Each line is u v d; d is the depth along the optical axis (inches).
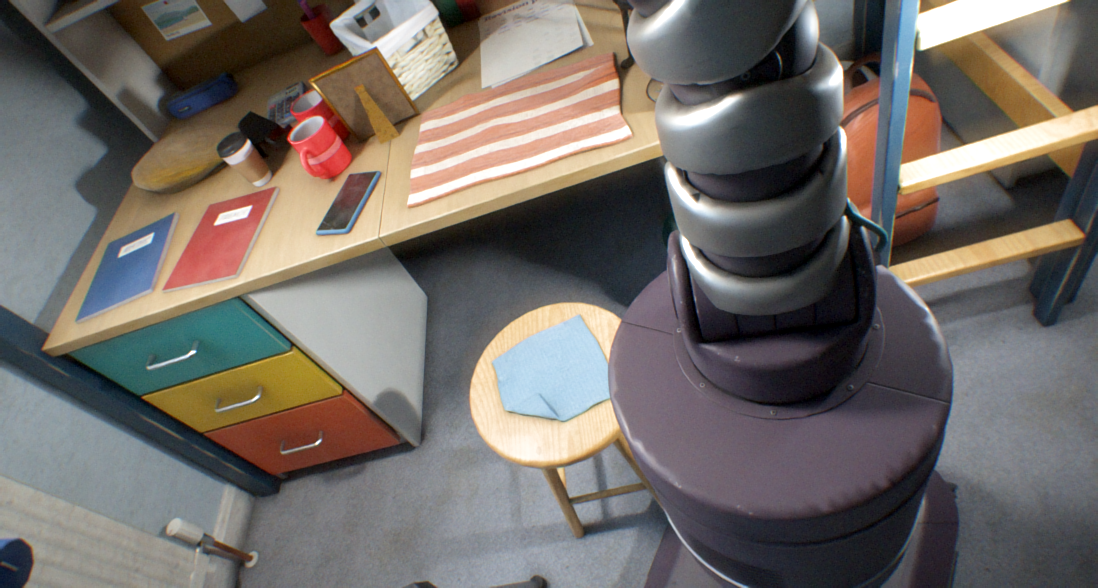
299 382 53.64
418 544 58.49
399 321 68.88
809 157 15.29
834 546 20.76
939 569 37.92
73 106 61.51
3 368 48.40
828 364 19.14
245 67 68.57
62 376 49.28
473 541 56.72
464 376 68.79
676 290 19.33
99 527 49.21
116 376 51.23
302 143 45.06
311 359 53.50
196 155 54.54
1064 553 41.35
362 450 63.74
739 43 12.87
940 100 66.27
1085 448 44.45
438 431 65.54
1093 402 45.98
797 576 23.45
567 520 51.16
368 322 62.05
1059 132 35.75
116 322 46.11
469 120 45.28
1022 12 29.48
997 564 42.26
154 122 64.94
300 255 42.82
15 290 50.98
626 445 43.47
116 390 52.82
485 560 55.23
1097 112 35.65
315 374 52.89
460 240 83.18
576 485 56.44
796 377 19.34
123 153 65.85
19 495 44.41
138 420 54.95
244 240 46.03
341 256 42.06
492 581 53.88
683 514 22.53
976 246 44.24
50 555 45.06
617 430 38.25
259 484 66.16
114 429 55.87
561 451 38.57
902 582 37.05
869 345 20.92
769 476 19.58
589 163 37.74
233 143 47.60
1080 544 41.34
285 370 52.16
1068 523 42.23
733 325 19.32
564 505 49.12
